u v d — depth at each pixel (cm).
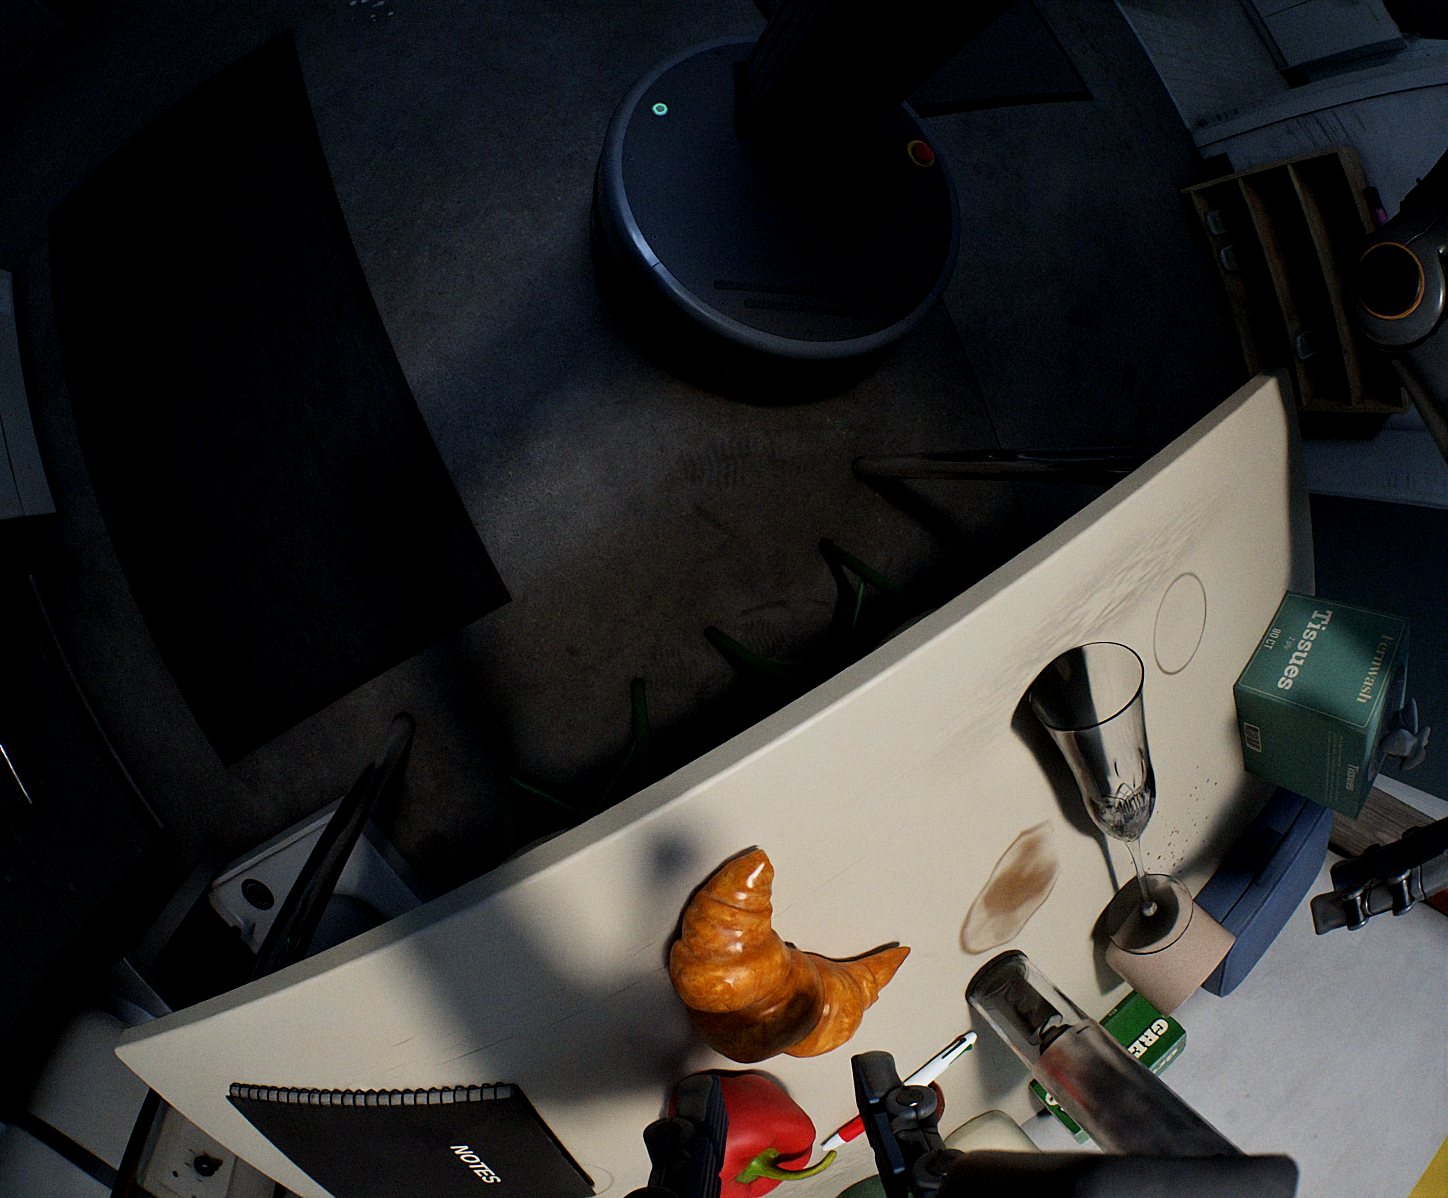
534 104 76.3
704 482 96.5
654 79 59.0
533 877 22.6
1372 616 28.2
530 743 95.2
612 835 23.3
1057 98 103.2
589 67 77.2
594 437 90.3
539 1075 24.3
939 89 94.8
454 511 85.5
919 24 40.0
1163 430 126.9
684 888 24.5
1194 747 35.0
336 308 73.8
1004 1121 36.4
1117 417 121.0
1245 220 121.2
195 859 77.8
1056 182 106.8
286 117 62.0
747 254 66.9
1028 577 27.1
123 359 60.9
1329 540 92.8
